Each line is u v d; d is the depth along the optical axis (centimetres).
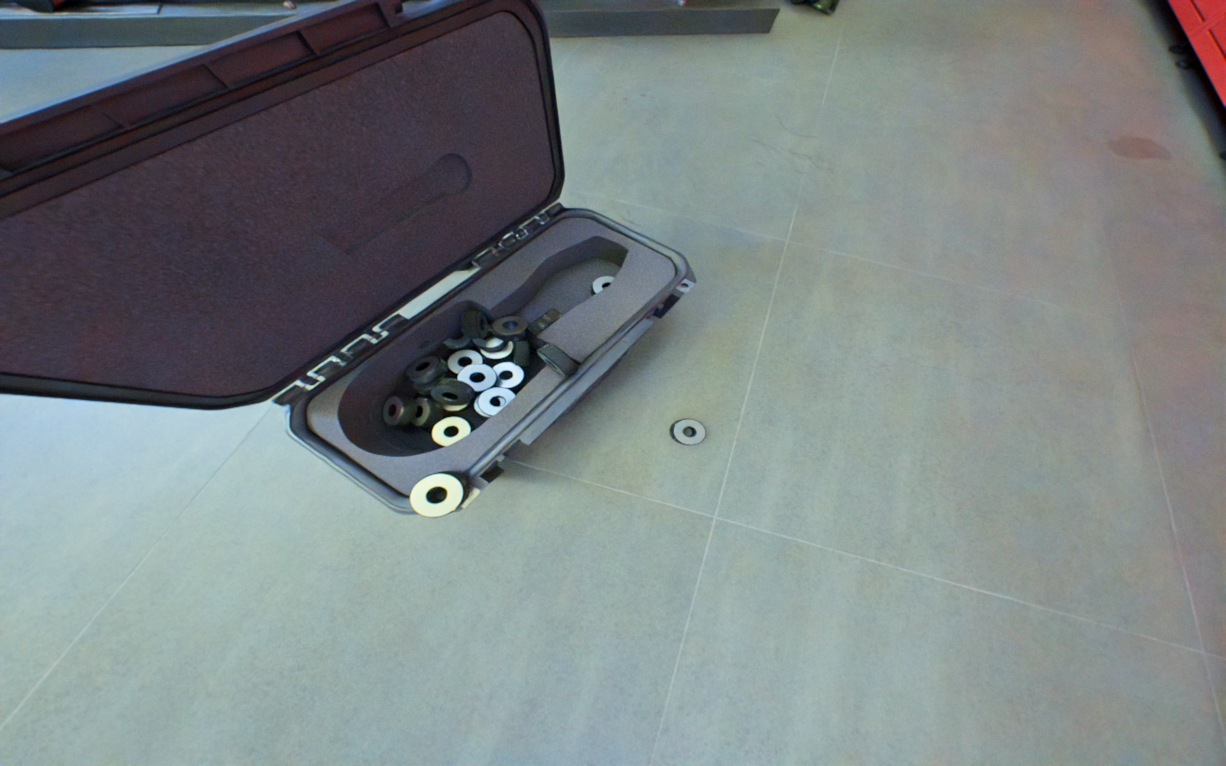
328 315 27.8
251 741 29.4
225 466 37.5
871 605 36.1
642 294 36.7
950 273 54.6
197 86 14.7
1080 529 40.4
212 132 16.0
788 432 42.8
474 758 29.8
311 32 16.1
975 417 45.2
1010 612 36.6
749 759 30.8
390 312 32.5
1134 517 41.3
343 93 18.5
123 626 31.8
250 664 31.3
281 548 34.9
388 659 32.0
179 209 17.0
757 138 64.7
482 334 36.9
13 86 58.2
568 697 31.8
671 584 35.7
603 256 43.4
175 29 62.5
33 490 35.6
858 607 36.0
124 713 29.6
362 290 28.6
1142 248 59.4
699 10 72.8
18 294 15.1
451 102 23.2
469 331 35.3
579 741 30.6
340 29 16.8
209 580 33.5
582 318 35.1
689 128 64.6
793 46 78.1
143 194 15.7
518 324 37.3
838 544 38.2
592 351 33.7
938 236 57.6
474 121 25.4
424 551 35.6
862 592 36.5
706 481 40.0
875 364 47.3
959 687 33.8
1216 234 62.0
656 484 39.5
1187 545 40.4
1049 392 47.3
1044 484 42.2
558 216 39.5
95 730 29.1
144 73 13.3
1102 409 46.8
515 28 22.9
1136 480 43.1
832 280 52.6
